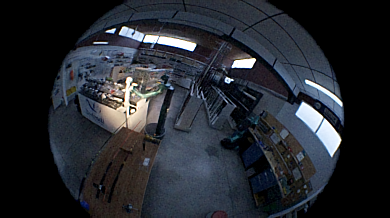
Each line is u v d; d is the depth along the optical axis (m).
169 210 0.893
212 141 2.960
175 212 0.890
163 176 1.452
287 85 1.502
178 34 4.859
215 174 1.909
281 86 2.323
